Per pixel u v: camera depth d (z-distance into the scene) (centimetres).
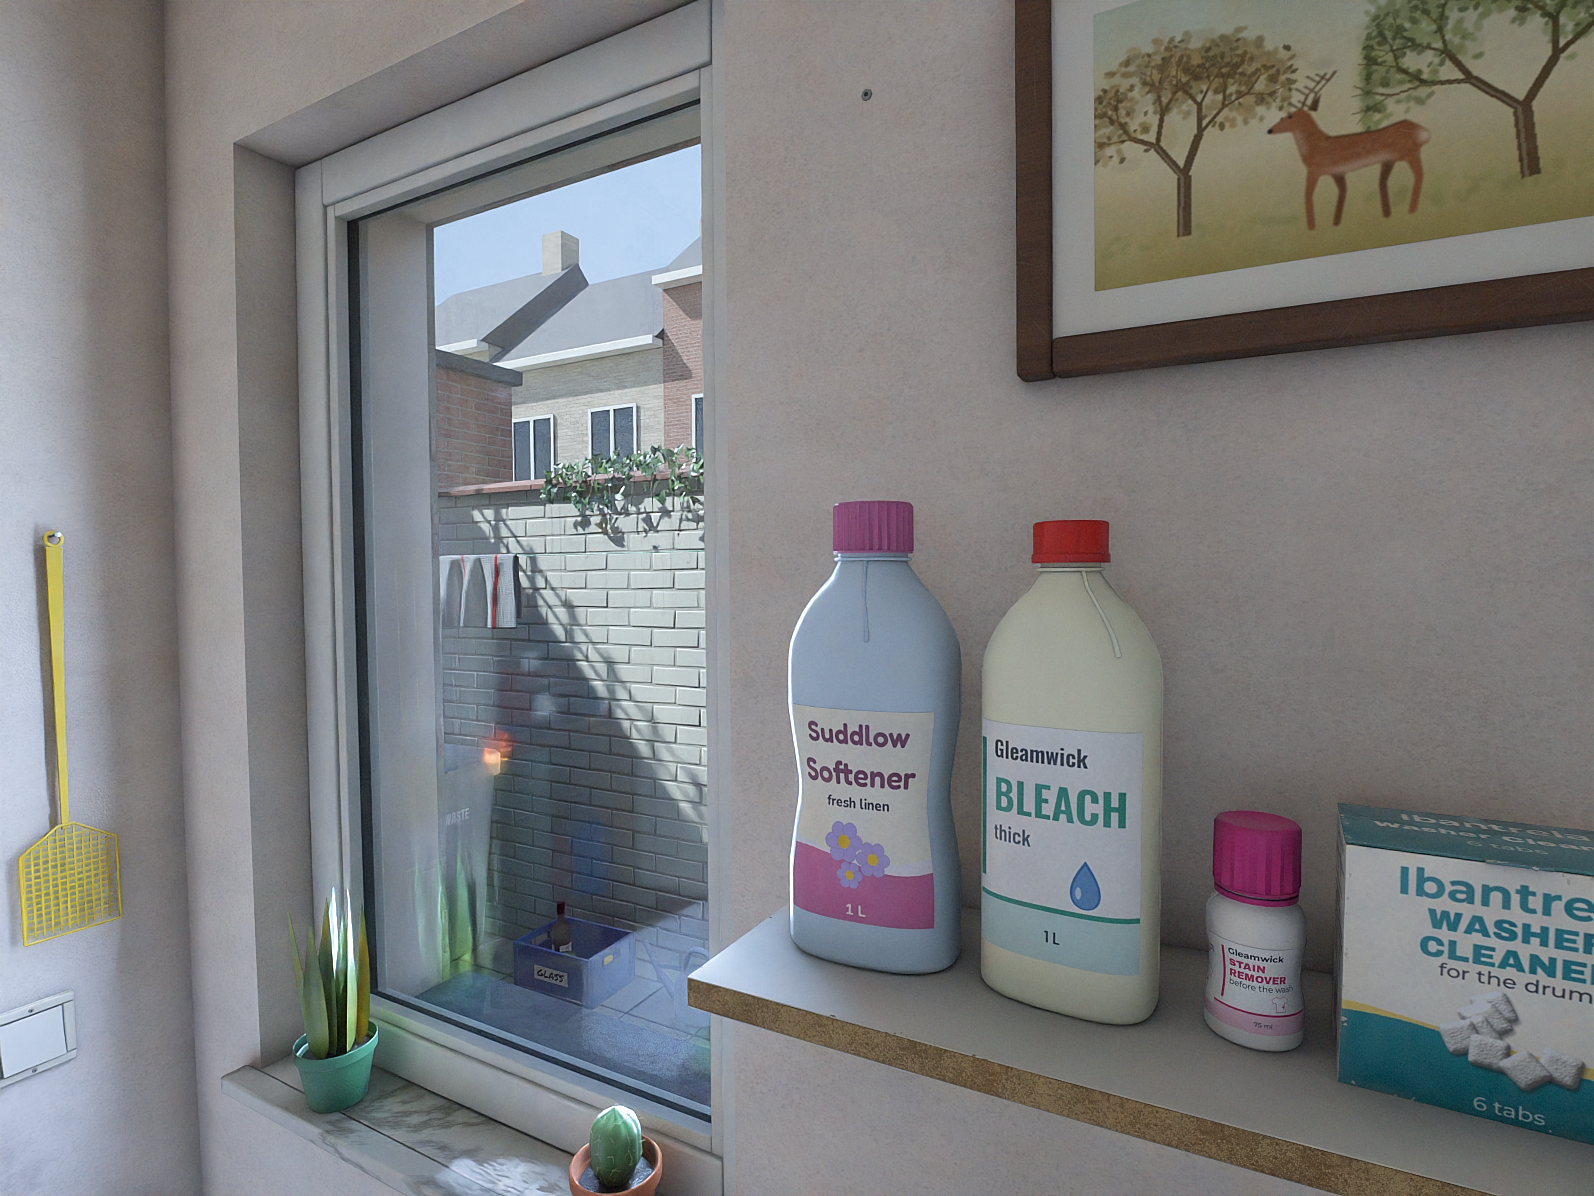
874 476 58.3
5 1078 89.4
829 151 59.1
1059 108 49.7
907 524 47.6
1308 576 46.0
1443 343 42.7
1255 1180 48.2
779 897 63.3
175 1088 105.2
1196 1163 49.7
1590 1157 30.8
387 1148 85.5
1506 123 39.7
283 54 90.4
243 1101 95.4
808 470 60.8
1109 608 41.1
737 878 65.1
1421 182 41.4
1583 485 40.2
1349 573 45.0
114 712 99.3
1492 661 42.1
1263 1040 38.2
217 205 97.7
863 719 46.3
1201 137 46.1
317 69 87.5
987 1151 56.0
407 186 92.4
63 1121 94.7
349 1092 91.8
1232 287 45.7
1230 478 47.7
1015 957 43.0
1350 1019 35.7
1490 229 40.2
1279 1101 34.7
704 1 72.0
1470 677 42.6
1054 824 41.6
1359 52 42.4
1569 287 38.5
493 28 76.4
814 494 60.6
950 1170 57.3
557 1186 80.2
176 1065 105.3
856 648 46.4
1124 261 48.3
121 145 98.9
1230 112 45.4
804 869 48.6
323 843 103.3
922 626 45.8
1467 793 42.8
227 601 99.3
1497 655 42.0
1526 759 41.6
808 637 48.1
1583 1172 30.1
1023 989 42.8
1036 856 42.1
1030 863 42.3
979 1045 39.3
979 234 54.1
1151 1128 34.7
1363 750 45.0
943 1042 39.6
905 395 57.0
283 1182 98.3
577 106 79.4
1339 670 45.4
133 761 101.1
